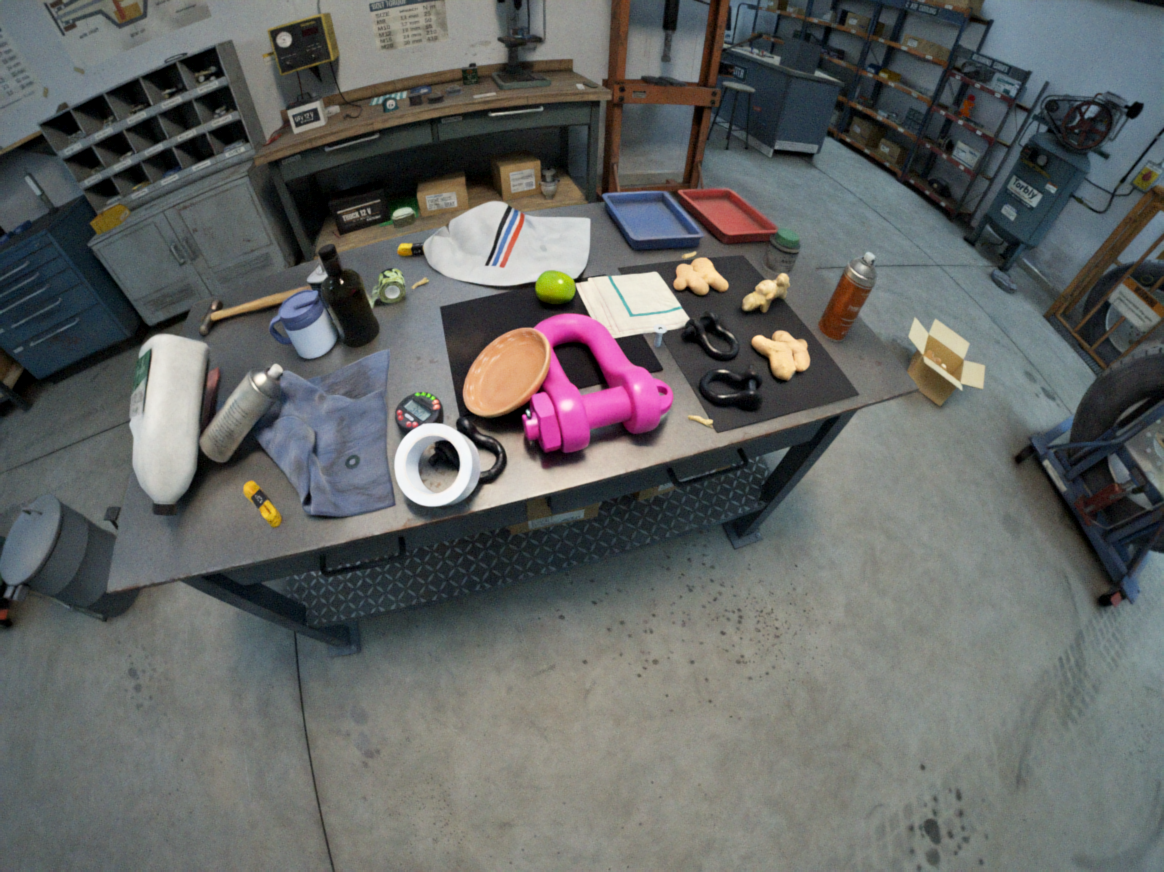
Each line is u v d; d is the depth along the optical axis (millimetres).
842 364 765
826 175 3536
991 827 807
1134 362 1088
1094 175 1993
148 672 1077
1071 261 2475
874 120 4110
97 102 1205
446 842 923
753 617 1318
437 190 2161
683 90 2058
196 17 1183
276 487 600
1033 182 2198
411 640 1265
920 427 1767
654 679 1218
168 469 512
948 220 3376
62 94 1099
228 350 776
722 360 752
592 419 602
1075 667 1062
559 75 2032
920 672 1162
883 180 3752
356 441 647
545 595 1364
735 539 1464
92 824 728
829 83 2981
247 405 561
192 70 1301
